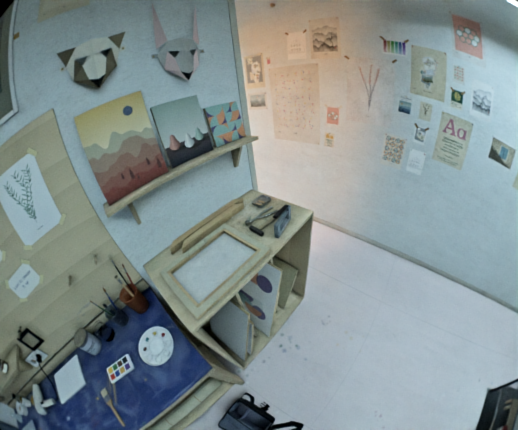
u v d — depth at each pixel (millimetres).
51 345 360
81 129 371
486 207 870
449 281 1398
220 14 526
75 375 365
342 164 1762
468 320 988
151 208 736
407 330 1179
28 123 198
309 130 1783
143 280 780
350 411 802
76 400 273
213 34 574
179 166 700
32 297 307
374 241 1965
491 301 980
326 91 1418
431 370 825
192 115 689
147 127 555
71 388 303
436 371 796
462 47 399
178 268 745
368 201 1780
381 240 1898
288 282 1393
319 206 2269
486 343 700
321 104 1531
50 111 251
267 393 1010
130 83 451
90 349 465
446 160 1021
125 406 349
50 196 352
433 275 1519
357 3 684
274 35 1298
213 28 554
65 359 412
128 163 539
